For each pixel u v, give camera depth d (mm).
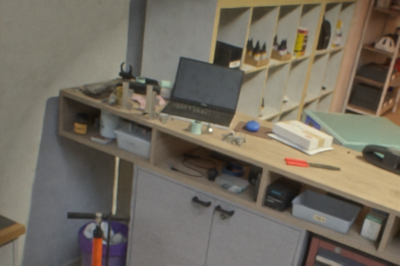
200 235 2617
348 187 2285
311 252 2429
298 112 4303
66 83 2735
